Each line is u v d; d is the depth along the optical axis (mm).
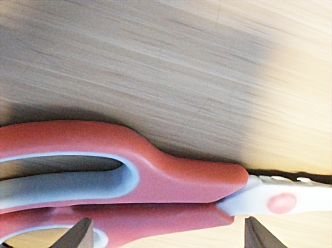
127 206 248
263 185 250
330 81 229
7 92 214
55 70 210
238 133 241
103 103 222
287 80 226
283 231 285
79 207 245
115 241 255
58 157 237
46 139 216
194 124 235
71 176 238
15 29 198
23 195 233
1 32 198
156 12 201
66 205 239
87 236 184
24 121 223
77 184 236
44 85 214
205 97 227
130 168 229
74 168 242
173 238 278
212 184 241
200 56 214
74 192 235
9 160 234
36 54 205
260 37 212
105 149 221
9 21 196
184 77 219
